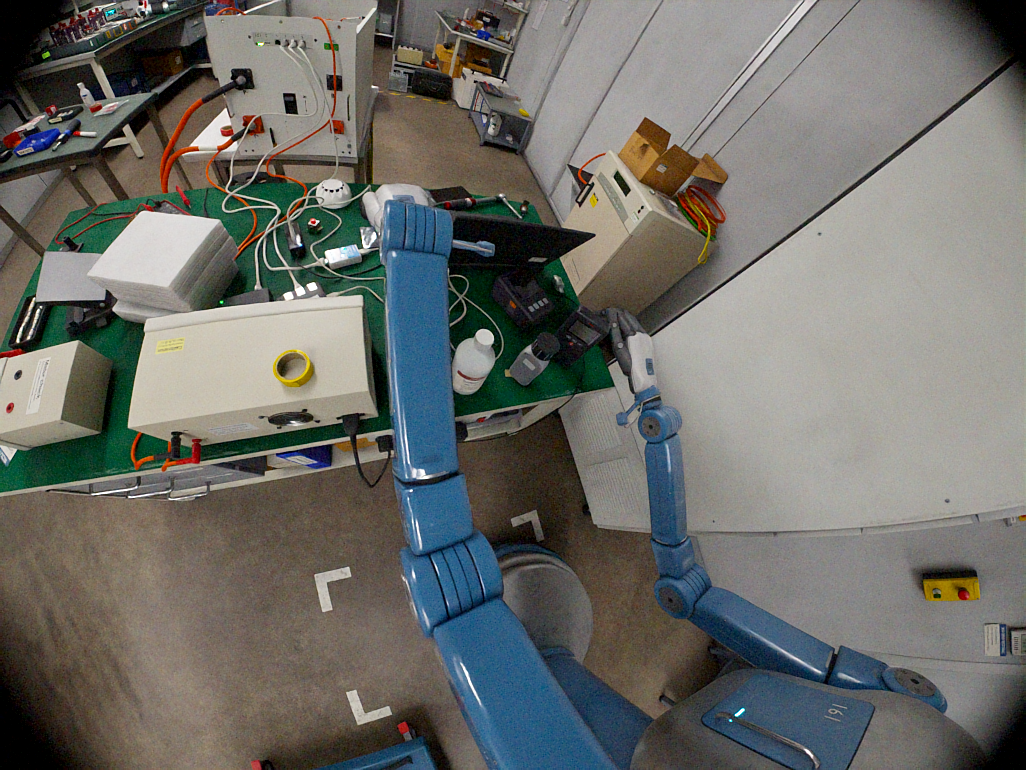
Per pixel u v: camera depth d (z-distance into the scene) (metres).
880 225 0.295
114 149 0.859
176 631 0.523
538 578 0.891
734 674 0.310
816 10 0.425
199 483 0.538
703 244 1.115
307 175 1.475
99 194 0.769
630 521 1.024
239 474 0.573
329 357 0.343
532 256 0.684
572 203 1.481
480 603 0.267
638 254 1.149
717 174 1.085
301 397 0.310
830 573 0.814
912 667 0.425
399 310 0.265
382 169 1.760
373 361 0.508
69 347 0.196
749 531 0.604
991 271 0.155
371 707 0.698
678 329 0.757
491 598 0.276
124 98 0.372
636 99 1.348
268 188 0.544
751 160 0.927
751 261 0.541
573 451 1.339
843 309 0.388
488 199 0.819
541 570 0.907
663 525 0.563
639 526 0.981
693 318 0.707
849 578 0.739
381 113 2.092
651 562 1.392
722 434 0.669
